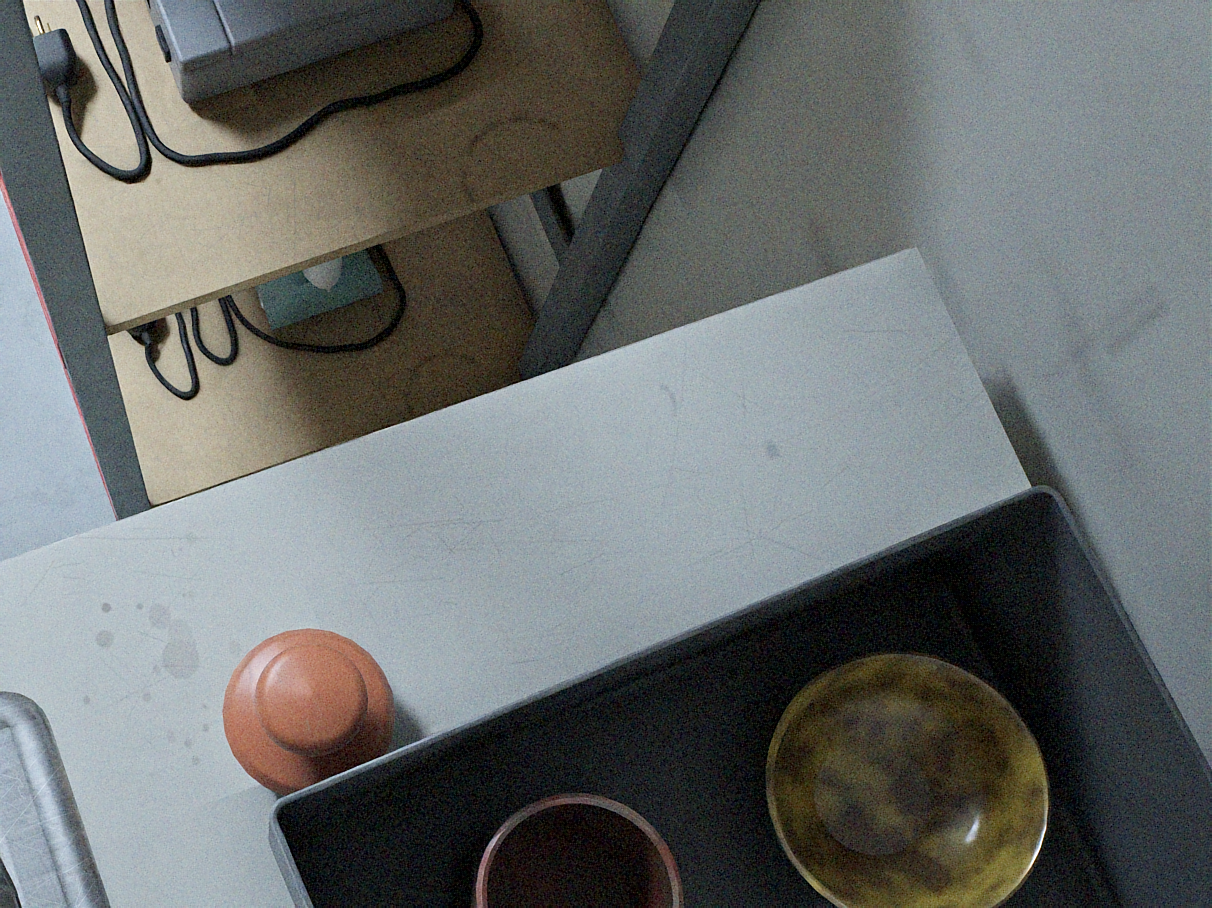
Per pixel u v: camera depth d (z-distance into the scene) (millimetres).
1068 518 634
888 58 848
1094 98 704
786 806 714
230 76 1128
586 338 1478
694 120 1080
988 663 736
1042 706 707
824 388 773
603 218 1221
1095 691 663
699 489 764
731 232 1105
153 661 755
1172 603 771
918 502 760
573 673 748
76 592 763
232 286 1126
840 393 772
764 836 726
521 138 1140
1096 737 675
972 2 764
